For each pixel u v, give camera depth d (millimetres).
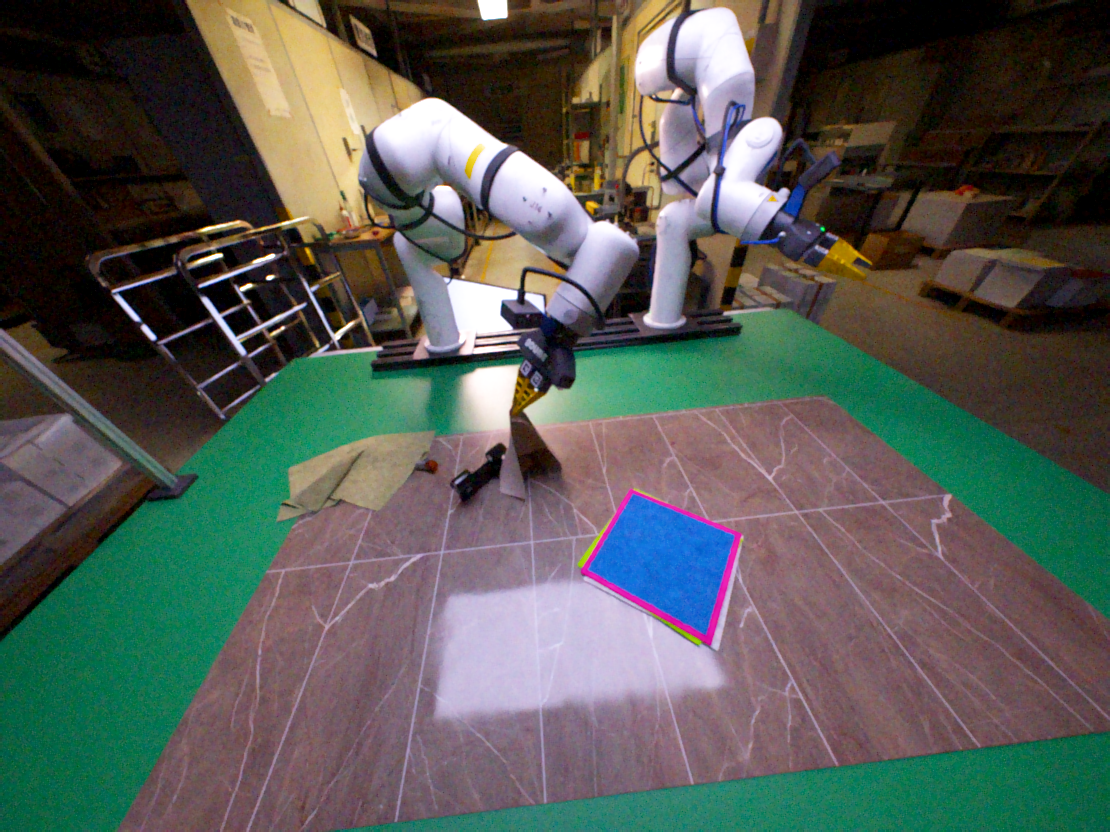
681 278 949
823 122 7856
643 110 3118
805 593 460
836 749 344
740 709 373
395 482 668
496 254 5370
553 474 655
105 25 4757
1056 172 4237
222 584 531
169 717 404
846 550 502
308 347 2787
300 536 589
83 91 3372
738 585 474
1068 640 400
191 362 3053
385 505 628
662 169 845
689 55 613
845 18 5881
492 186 419
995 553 483
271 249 2322
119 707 416
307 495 636
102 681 439
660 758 348
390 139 462
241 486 694
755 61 1553
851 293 3199
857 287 3301
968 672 384
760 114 1647
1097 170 4190
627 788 334
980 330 2507
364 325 2389
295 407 908
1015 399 1899
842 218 4278
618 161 3977
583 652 425
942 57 5285
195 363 3030
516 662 422
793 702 374
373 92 3685
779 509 563
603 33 5780
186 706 412
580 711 381
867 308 2927
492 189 420
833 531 526
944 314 2741
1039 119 4619
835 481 598
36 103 3027
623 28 3425
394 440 768
